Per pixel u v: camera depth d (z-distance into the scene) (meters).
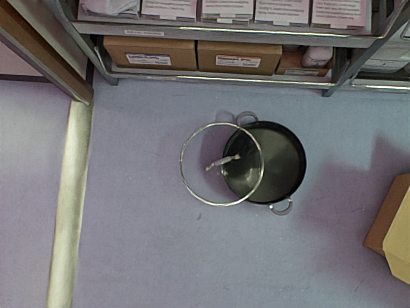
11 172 1.567
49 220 1.536
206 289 1.491
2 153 1.579
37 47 1.107
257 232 1.522
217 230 1.524
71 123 1.592
